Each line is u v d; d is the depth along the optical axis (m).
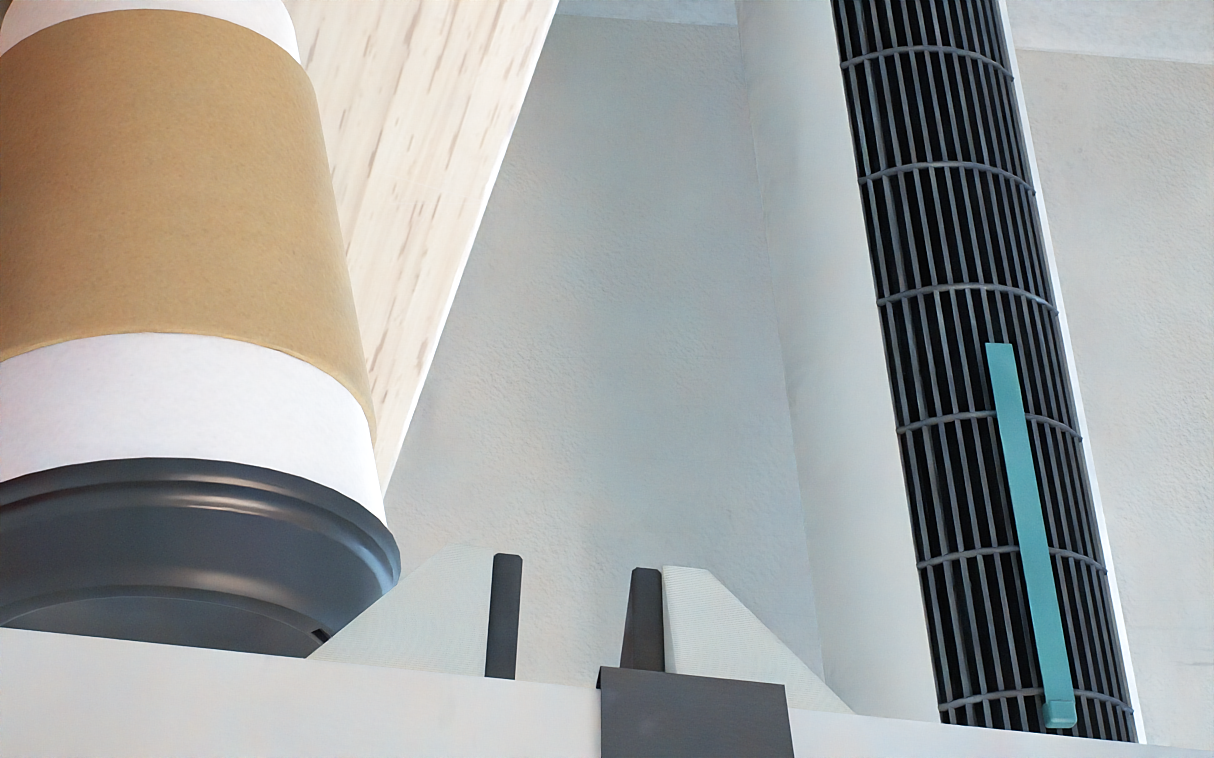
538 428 1.474
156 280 0.375
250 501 0.362
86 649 0.128
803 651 1.444
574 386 1.492
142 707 0.123
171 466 0.359
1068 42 1.684
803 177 1.272
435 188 0.480
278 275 0.385
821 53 1.287
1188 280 1.622
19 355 0.374
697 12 1.630
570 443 1.474
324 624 0.369
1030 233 1.245
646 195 1.565
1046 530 1.163
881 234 1.267
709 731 0.125
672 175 1.575
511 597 0.185
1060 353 1.221
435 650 0.168
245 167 0.393
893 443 1.184
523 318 1.506
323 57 0.446
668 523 1.464
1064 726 1.110
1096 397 1.566
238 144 0.394
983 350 1.203
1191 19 1.709
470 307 1.502
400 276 0.503
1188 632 1.503
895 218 1.266
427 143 0.468
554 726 0.126
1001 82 1.284
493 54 0.449
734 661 0.173
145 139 0.389
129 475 0.358
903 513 1.168
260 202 0.391
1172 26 1.703
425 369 0.532
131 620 0.371
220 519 0.360
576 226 1.543
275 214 0.391
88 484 0.358
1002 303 1.219
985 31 1.293
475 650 0.169
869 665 1.157
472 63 0.450
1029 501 1.154
